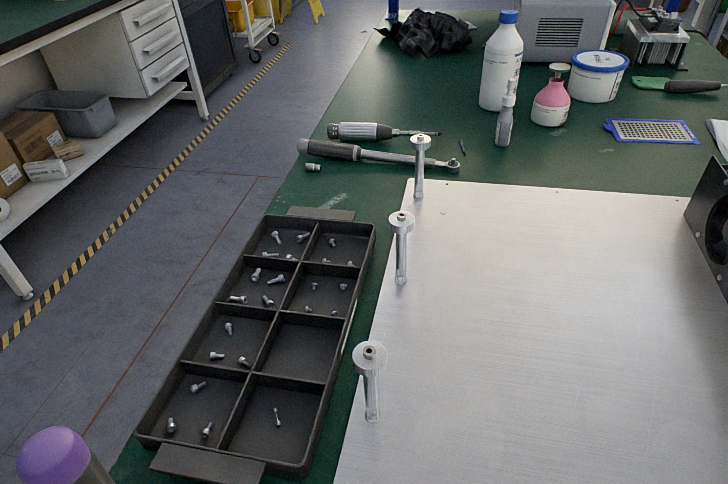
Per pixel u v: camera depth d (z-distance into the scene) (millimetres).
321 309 582
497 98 954
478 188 753
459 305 568
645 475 409
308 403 485
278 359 529
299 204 762
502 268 612
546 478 411
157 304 1717
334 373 494
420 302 575
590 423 447
